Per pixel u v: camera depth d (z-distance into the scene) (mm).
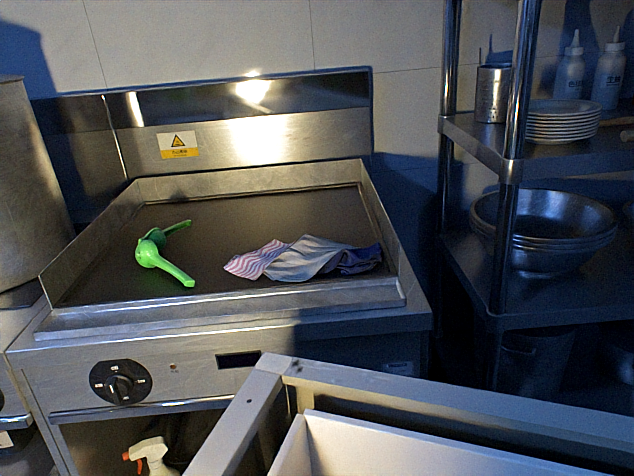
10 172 937
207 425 1422
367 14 1267
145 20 1251
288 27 1273
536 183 1504
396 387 568
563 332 1239
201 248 1064
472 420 531
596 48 1333
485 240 1244
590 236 1086
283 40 1286
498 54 1327
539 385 1329
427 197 1508
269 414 641
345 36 1289
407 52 1314
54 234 1049
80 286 948
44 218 1019
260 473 651
